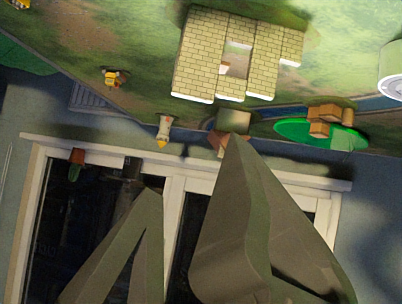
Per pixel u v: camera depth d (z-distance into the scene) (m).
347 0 0.418
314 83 0.672
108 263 0.174
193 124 1.130
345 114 0.736
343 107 0.742
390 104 0.685
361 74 0.595
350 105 0.724
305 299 0.111
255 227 0.112
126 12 0.550
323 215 1.848
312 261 0.133
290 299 0.106
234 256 0.105
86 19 0.592
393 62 0.467
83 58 0.765
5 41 1.002
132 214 0.192
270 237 0.147
